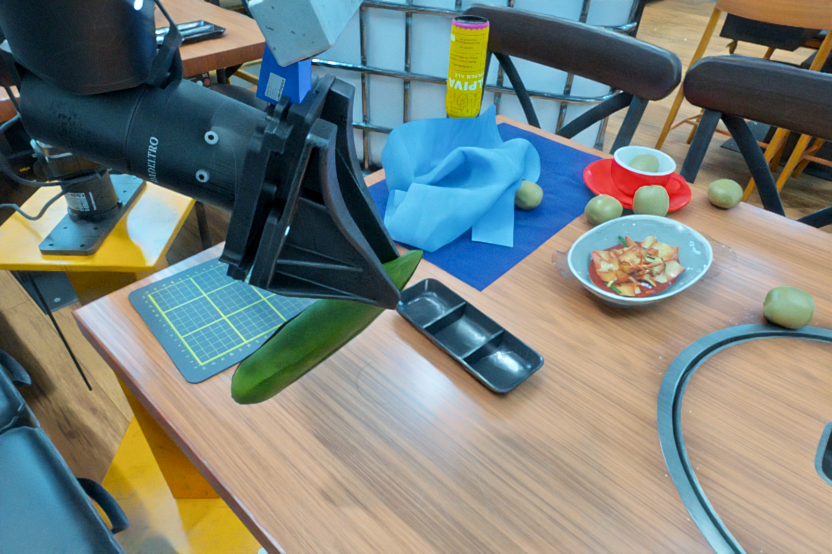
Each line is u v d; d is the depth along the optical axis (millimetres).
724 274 714
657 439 513
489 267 706
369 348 589
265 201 307
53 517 717
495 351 584
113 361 567
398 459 486
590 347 603
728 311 658
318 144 241
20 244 733
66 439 1328
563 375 570
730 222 814
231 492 457
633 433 517
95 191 746
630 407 541
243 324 607
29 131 263
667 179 811
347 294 320
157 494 1215
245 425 508
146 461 1276
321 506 450
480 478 475
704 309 659
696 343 613
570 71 1072
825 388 571
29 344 1561
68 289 1738
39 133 262
